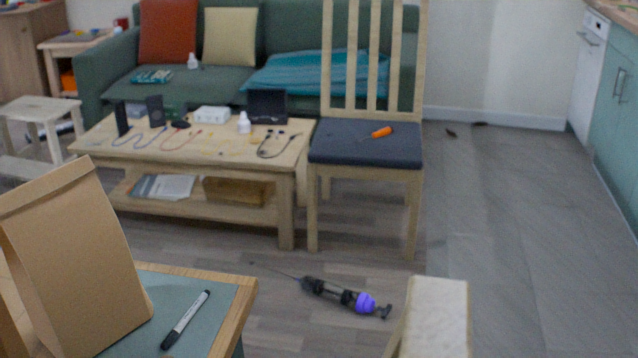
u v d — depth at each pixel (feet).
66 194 2.153
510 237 7.291
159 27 9.652
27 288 2.166
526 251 6.992
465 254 6.965
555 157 9.557
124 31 10.289
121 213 7.875
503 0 9.667
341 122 7.125
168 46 9.730
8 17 10.162
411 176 6.252
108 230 2.268
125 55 9.853
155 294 2.731
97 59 8.902
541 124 10.703
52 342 2.186
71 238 2.129
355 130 6.887
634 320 5.682
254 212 7.133
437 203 8.129
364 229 7.515
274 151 6.638
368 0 9.364
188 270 2.917
